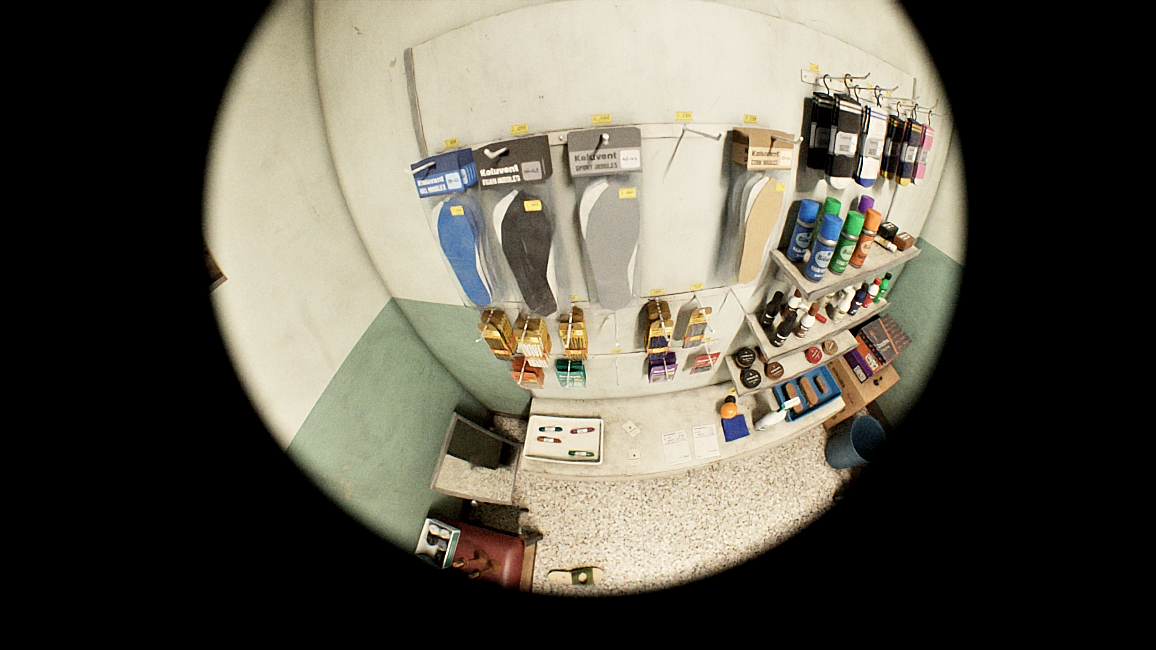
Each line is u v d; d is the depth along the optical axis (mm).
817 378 639
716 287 577
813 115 337
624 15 325
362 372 468
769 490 492
